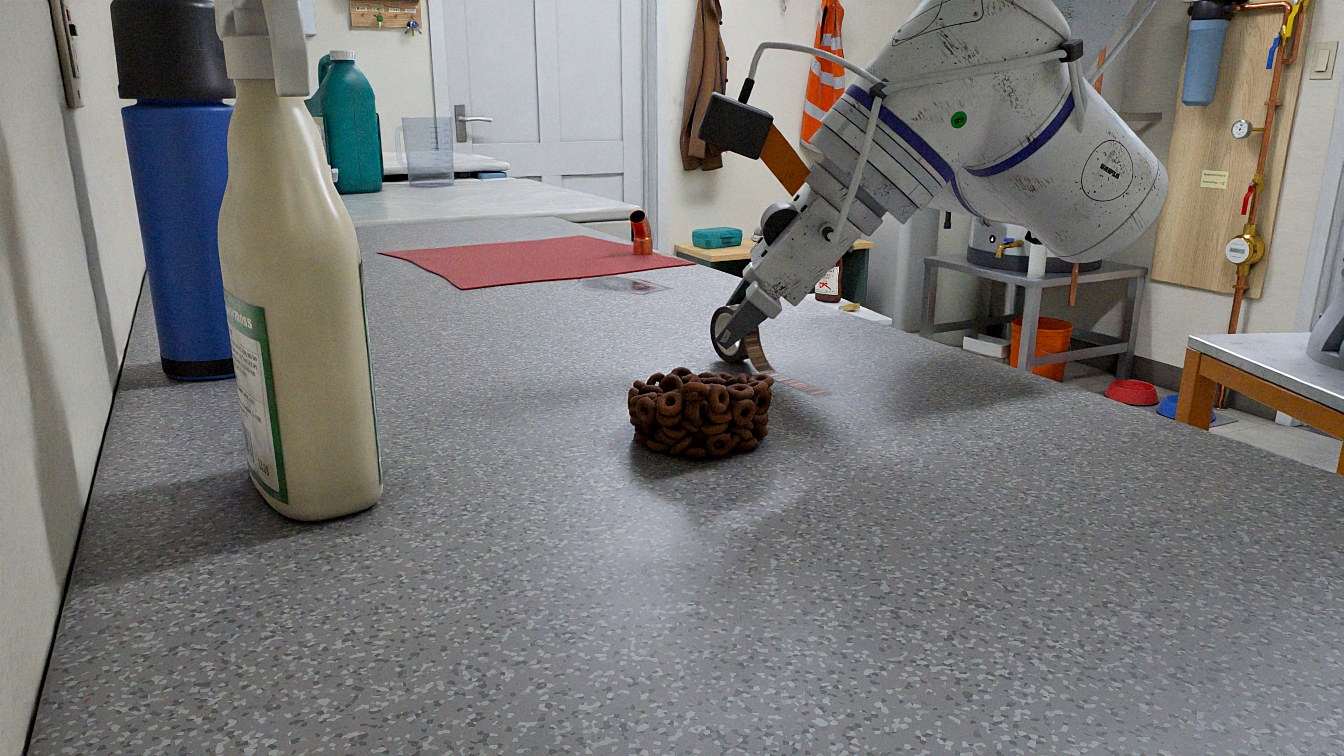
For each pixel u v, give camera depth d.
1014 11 0.611
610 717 0.316
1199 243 3.505
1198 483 0.507
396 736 0.307
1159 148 3.618
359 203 1.794
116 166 0.962
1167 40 3.532
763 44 0.676
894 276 4.534
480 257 1.216
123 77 0.636
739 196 4.418
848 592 0.396
